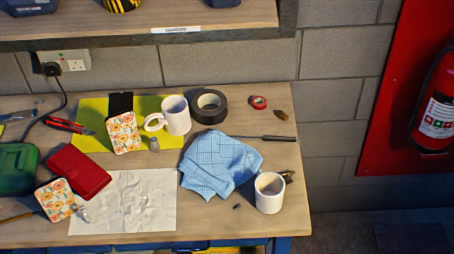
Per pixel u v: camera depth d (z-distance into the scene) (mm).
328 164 2185
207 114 1656
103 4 1344
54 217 1472
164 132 1675
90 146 1652
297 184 1537
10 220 1495
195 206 1506
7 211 1521
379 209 2483
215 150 1585
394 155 2119
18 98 1800
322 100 1878
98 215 1500
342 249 2374
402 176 2271
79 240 1457
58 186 1396
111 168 1601
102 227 1475
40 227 1484
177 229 1462
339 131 2018
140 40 1586
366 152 2097
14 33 1303
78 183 1535
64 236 1463
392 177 2275
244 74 1766
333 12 1575
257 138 1637
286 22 1548
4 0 1389
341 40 1662
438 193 2387
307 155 2132
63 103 1776
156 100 1762
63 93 1725
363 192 2362
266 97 1754
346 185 2313
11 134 1701
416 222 2442
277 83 1792
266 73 1765
